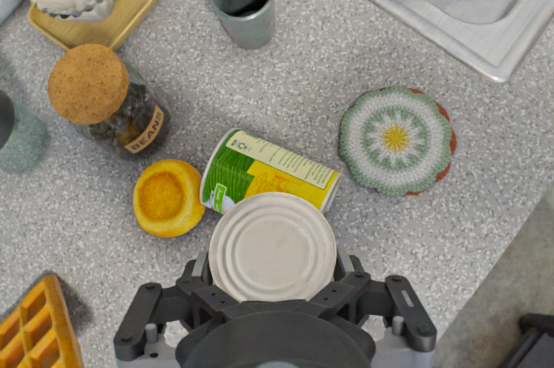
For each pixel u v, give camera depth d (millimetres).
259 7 496
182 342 200
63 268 475
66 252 478
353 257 286
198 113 492
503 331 1239
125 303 460
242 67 498
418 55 479
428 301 430
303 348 150
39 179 498
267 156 405
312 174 398
